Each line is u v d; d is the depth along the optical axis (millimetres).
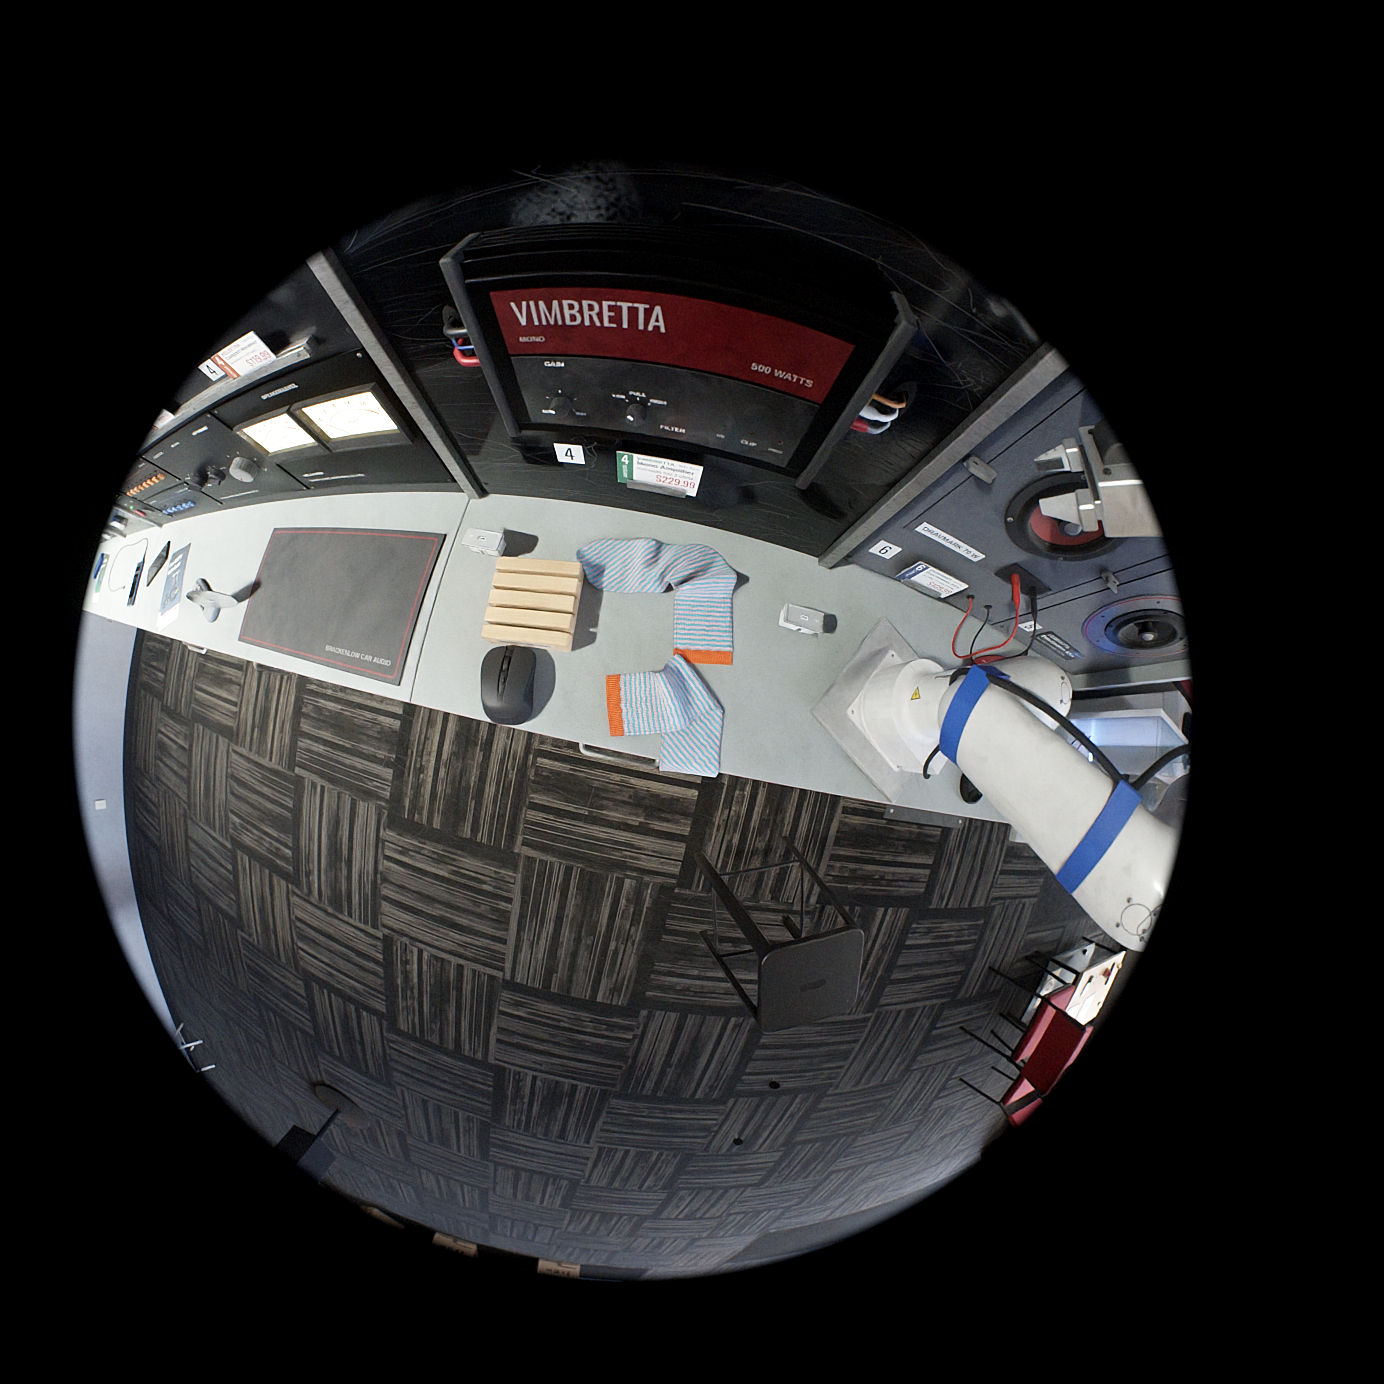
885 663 480
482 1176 1299
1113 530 93
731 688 497
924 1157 1277
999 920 1362
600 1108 1335
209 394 168
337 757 1390
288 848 1376
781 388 192
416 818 1383
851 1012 1353
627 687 494
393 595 497
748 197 78
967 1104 1301
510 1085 1339
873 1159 1294
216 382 166
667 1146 1322
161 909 1346
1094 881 103
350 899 1370
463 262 113
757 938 799
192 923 1349
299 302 122
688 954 1367
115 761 1207
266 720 1395
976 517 281
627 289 138
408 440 351
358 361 217
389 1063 1337
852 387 170
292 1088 1307
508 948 1367
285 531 502
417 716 1396
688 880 1377
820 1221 1252
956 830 1380
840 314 122
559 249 114
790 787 1388
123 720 1287
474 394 293
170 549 510
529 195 85
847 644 499
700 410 236
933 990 1352
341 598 497
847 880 1376
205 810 1378
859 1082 1333
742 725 495
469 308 150
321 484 458
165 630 502
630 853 1381
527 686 468
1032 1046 860
